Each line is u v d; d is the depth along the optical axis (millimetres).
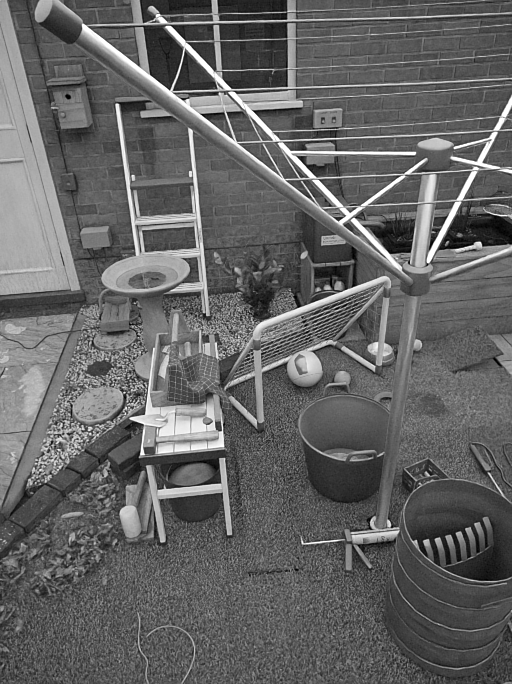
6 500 2197
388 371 2938
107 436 2495
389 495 1950
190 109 638
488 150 1575
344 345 3174
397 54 2996
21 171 3168
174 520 2155
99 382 2890
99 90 2953
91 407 2675
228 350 3103
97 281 3595
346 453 2402
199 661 1675
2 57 2829
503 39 3003
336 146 3213
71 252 3456
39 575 1947
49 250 3444
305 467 2358
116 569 1962
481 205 3549
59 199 3264
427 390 2778
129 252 3436
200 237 3201
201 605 1842
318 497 2211
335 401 2319
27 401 2734
